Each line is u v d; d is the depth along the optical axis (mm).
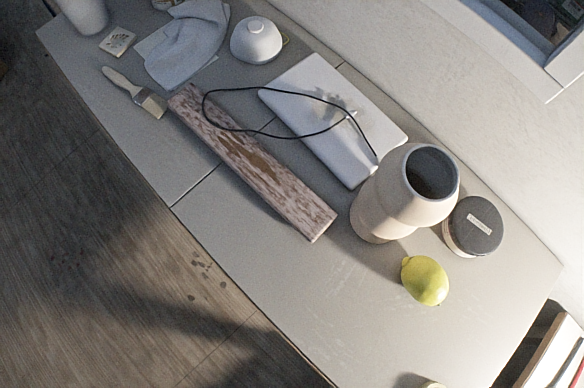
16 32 1822
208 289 1369
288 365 1279
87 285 1347
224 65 723
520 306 569
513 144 531
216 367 1265
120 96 691
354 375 528
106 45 725
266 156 618
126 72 712
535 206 577
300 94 673
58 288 1334
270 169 609
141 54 729
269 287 574
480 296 576
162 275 1380
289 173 608
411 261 545
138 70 714
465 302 572
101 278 1361
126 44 726
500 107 505
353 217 598
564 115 414
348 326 556
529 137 493
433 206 393
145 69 716
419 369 532
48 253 1382
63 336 1266
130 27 758
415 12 508
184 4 761
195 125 634
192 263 1402
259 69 722
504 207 635
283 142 665
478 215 574
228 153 617
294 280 580
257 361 1280
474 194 643
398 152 427
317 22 720
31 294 1315
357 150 641
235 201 623
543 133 465
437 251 603
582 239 519
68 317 1295
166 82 699
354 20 630
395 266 592
